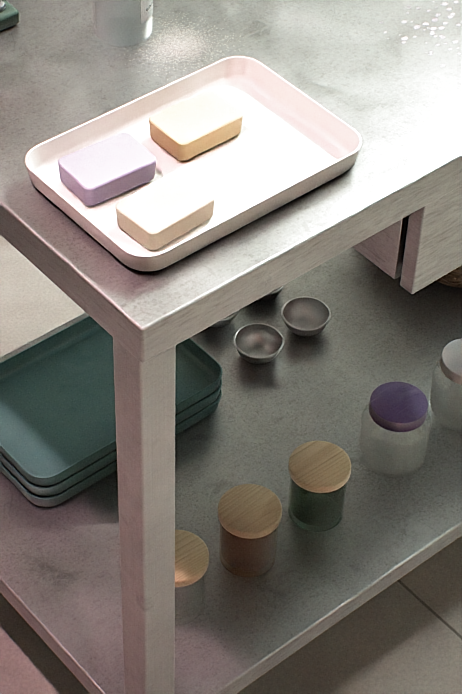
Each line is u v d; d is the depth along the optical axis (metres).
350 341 2.265
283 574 1.981
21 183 1.451
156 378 1.431
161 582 1.639
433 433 2.148
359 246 1.633
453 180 1.509
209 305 1.367
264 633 1.921
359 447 2.099
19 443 2.062
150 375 1.423
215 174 1.463
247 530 1.911
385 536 2.026
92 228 1.383
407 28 1.634
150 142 1.493
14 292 2.639
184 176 1.423
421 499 2.069
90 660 1.889
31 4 1.647
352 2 1.664
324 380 2.211
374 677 2.144
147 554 1.590
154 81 1.562
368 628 2.197
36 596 1.950
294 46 1.608
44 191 1.426
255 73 1.553
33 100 1.536
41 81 1.558
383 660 2.162
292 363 2.232
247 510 1.932
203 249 1.396
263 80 1.548
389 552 2.009
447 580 2.256
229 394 2.188
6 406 2.106
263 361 2.205
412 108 1.542
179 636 1.915
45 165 1.461
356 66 1.587
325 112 1.497
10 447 2.057
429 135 1.514
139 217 1.383
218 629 1.923
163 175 1.460
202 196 1.404
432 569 2.269
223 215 1.424
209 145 1.479
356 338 2.269
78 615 1.932
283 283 1.421
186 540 1.899
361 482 2.086
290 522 2.038
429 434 2.066
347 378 2.214
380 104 1.545
